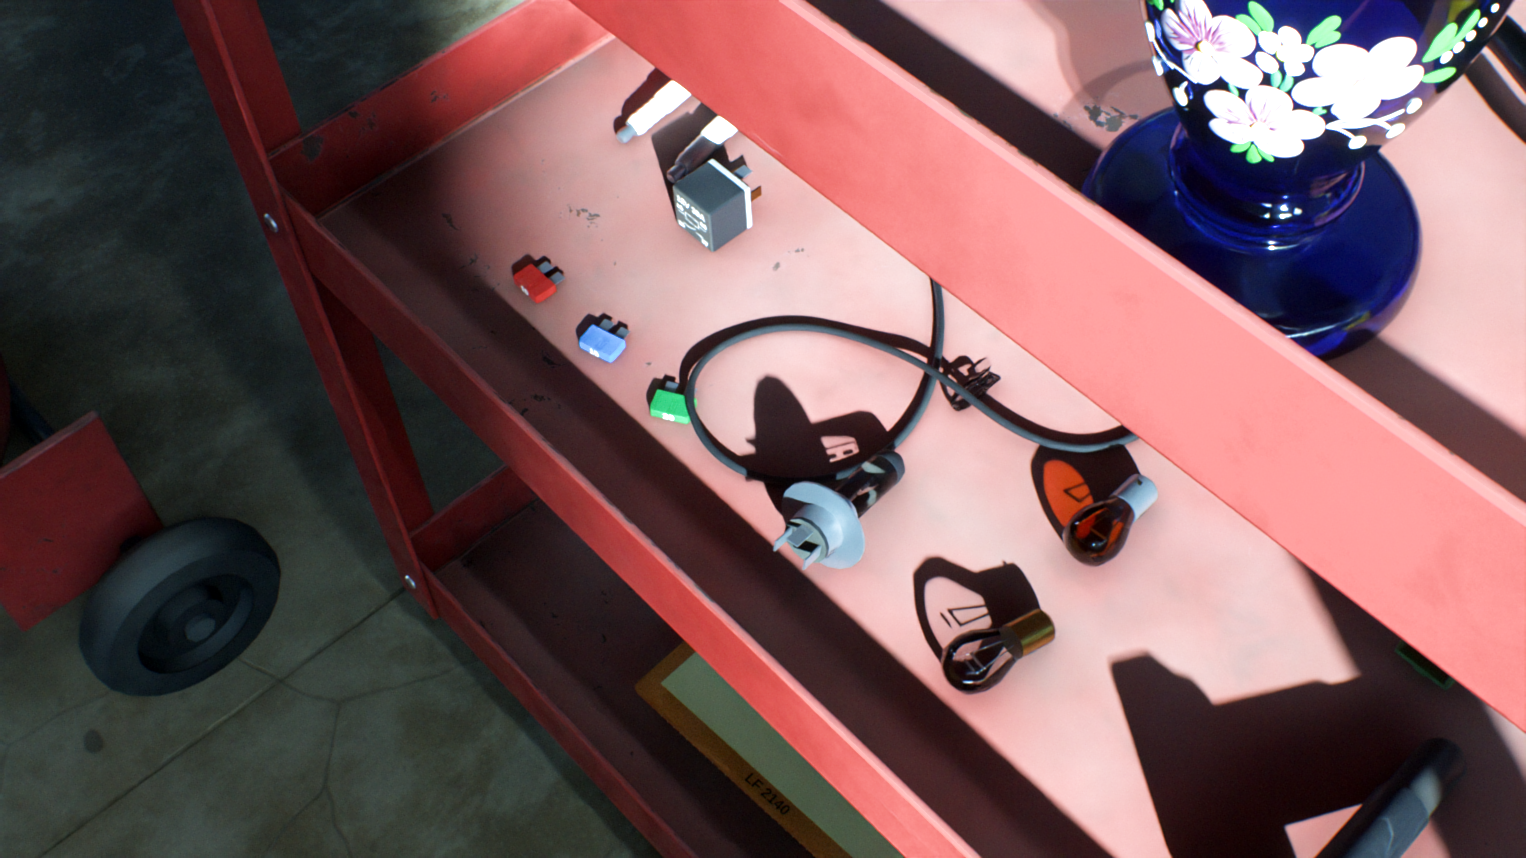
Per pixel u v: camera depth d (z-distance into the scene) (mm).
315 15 1651
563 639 1114
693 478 777
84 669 1248
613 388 809
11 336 1433
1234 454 353
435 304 842
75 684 1241
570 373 815
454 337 830
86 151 1555
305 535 1308
